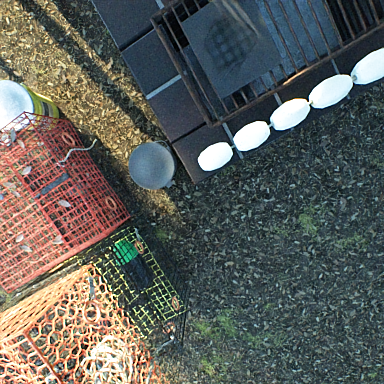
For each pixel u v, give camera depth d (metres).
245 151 0.901
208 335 1.653
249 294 1.564
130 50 0.859
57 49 1.351
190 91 0.848
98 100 1.390
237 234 1.487
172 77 0.867
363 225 1.412
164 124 0.902
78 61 1.355
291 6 1.048
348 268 1.473
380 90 1.262
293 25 1.063
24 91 1.171
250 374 1.690
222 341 1.653
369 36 0.774
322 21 1.052
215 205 1.461
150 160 1.190
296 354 1.626
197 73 1.136
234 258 1.521
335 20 1.047
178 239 1.525
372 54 0.745
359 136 1.315
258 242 1.486
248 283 1.548
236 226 1.477
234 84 0.829
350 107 1.289
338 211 1.407
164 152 1.178
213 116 1.169
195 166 0.925
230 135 0.895
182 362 1.717
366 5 0.887
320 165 1.363
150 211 1.502
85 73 1.365
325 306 1.537
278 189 1.410
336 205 1.401
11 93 1.180
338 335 1.571
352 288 1.497
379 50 0.743
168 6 0.799
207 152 0.838
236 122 0.882
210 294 1.587
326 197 1.397
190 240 1.520
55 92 1.401
